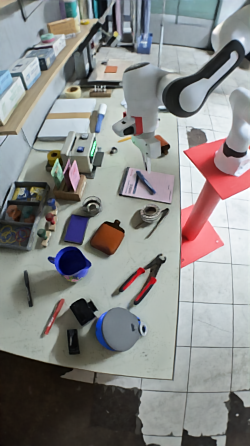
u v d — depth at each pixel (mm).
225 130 2399
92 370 627
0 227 843
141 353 648
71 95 1210
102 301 725
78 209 882
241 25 381
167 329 679
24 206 892
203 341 1441
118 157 1001
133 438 1164
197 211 1412
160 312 705
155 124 564
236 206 1923
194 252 1728
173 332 674
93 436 1169
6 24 615
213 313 1526
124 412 1248
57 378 1353
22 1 637
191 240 1771
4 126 588
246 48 412
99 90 1225
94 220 859
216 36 415
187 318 1520
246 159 962
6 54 678
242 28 384
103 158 1000
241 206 1923
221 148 988
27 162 1009
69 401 1277
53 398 1284
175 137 1059
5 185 879
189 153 1076
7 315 702
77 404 1270
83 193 913
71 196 873
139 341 666
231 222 1852
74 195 862
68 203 896
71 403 1271
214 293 1592
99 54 3449
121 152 1015
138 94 493
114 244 782
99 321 679
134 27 3410
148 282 750
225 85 2917
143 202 890
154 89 499
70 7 828
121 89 1278
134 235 828
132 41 3633
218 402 1240
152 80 480
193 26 3227
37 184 916
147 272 766
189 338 1456
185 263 1691
